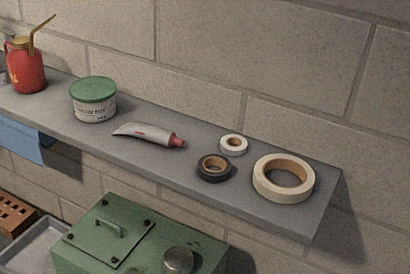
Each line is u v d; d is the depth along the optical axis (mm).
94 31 963
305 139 837
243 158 842
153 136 847
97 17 937
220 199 750
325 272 997
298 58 758
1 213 1417
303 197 748
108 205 1061
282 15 731
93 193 1307
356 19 675
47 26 1030
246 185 781
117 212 1044
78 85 917
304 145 845
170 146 847
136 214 1042
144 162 820
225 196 757
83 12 950
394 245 860
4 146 1194
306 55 747
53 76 1063
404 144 741
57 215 1498
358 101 742
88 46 998
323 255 971
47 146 1138
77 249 958
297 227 705
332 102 768
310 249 982
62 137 884
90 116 902
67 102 972
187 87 915
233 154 844
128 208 1066
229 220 1066
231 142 876
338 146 808
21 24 1077
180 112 960
